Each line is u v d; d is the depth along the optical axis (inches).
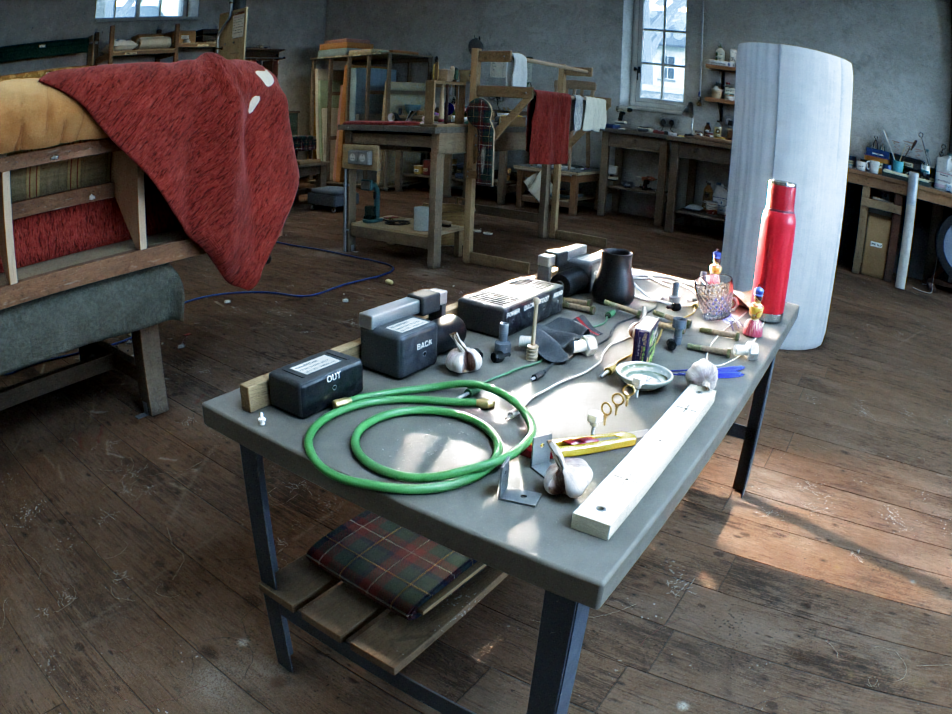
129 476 68.32
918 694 39.76
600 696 44.56
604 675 46.66
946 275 190.25
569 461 30.52
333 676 45.36
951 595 50.86
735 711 41.97
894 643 46.22
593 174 254.54
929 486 71.26
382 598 40.62
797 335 117.69
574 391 42.00
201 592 52.40
